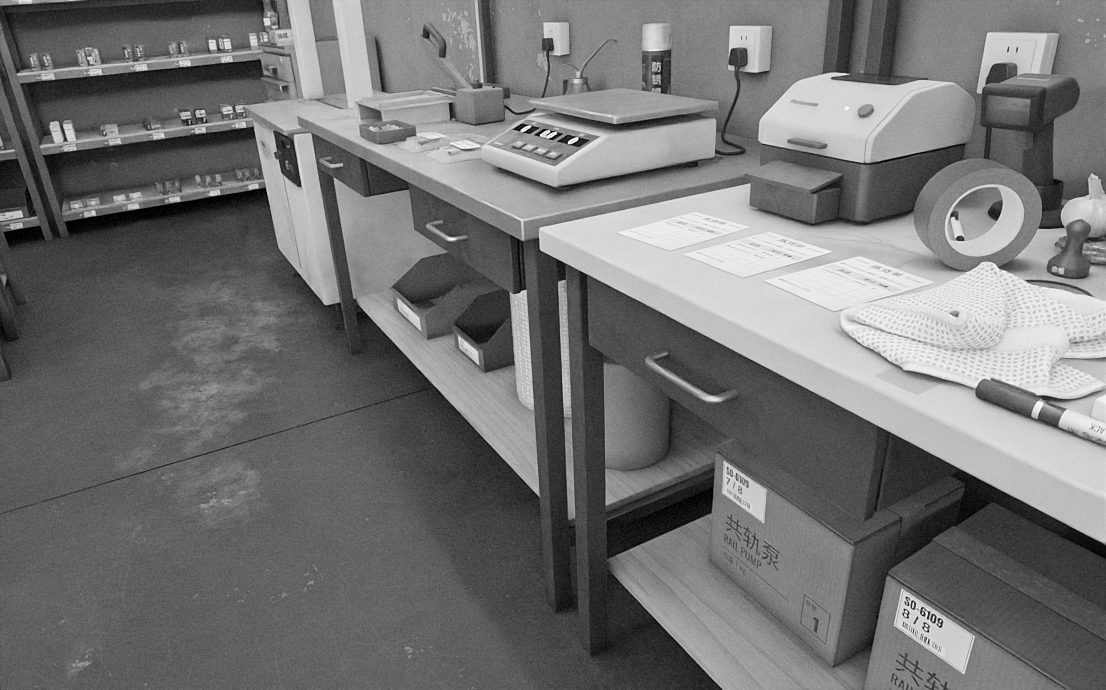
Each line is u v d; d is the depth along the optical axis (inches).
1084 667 31.39
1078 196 41.91
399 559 65.54
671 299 32.86
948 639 35.10
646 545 53.90
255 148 198.36
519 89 96.49
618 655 54.82
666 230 40.37
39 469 81.52
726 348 31.74
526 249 47.01
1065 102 34.83
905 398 23.44
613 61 77.31
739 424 32.25
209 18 182.47
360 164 74.91
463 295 88.12
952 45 46.04
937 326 24.43
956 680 35.43
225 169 196.60
